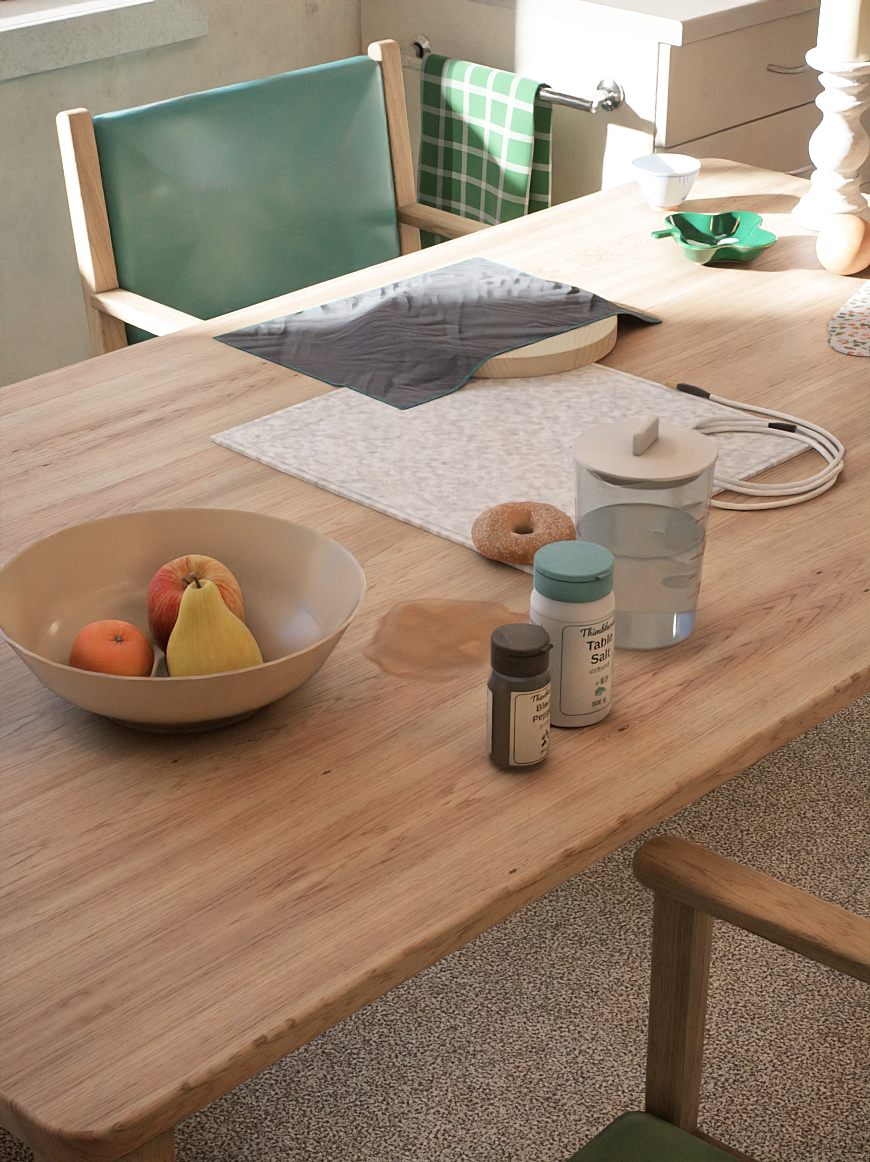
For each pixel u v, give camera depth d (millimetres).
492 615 1823
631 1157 1704
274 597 1772
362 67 3003
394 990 2626
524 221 2740
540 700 1584
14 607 1693
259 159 2900
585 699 1651
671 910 1685
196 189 2839
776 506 2006
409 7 3410
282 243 2953
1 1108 1298
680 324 2424
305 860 1508
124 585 1781
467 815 1558
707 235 2655
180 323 2693
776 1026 2569
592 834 1538
